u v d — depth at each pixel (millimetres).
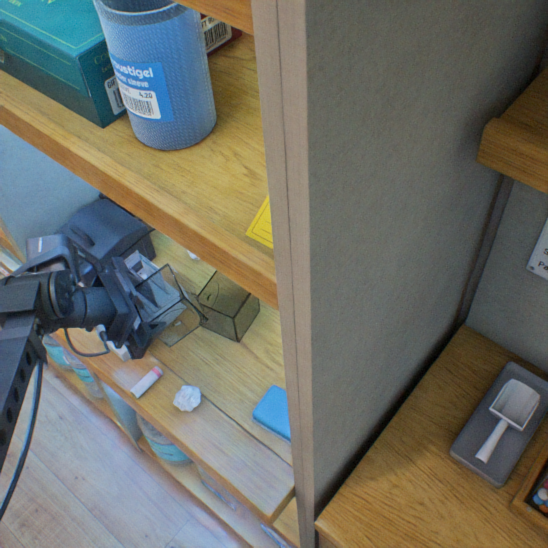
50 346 1804
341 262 486
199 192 590
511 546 819
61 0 650
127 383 998
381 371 794
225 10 330
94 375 1470
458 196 672
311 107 334
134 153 630
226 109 669
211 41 722
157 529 1717
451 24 429
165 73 557
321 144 364
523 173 553
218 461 910
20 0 654
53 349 1816
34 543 1708
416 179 532
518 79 634
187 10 532
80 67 594
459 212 711
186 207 561
